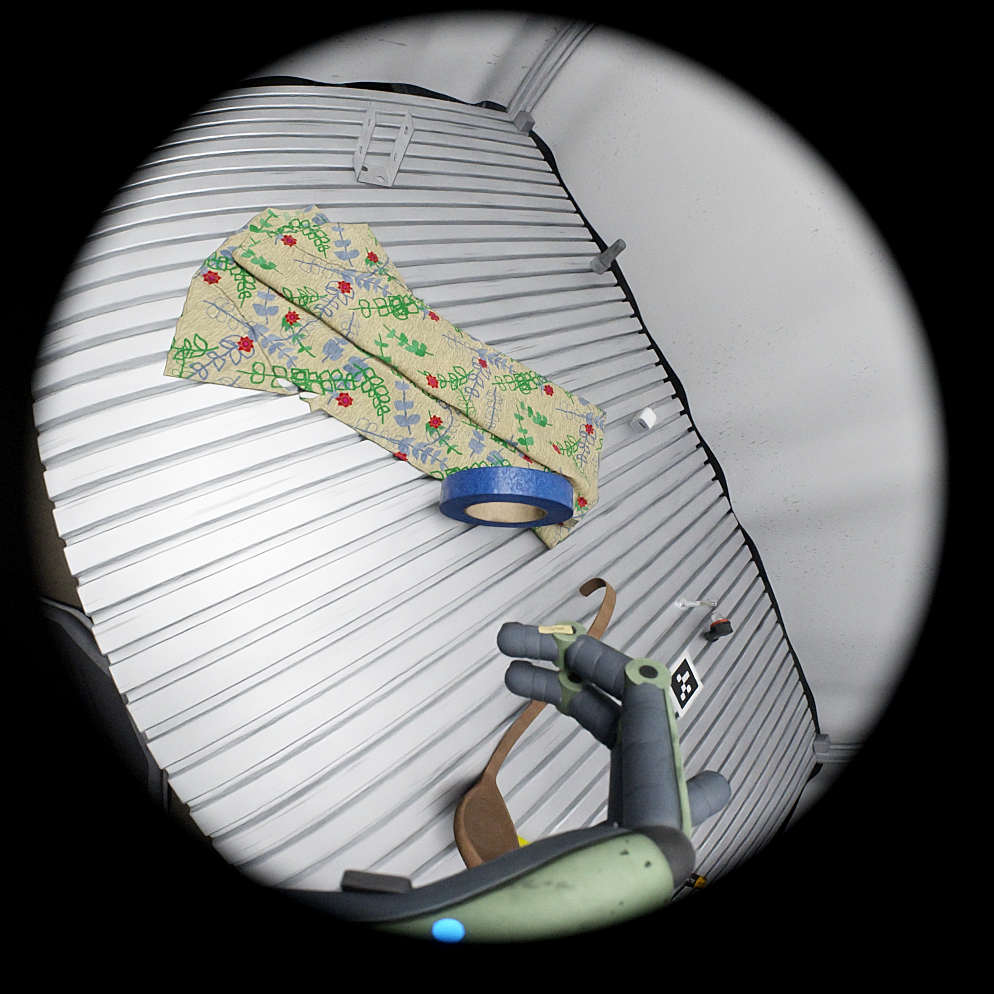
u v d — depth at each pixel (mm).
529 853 73
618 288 712
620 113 601
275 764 298
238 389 360
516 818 373
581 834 79
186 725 273
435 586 402
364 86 1672
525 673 165
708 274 605
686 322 663
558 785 409
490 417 473
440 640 389
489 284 554
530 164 698
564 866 68
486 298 551
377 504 396
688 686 533
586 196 711
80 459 282
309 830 294
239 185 411
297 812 290
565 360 586
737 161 519
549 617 456
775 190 494
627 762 107
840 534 584
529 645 163
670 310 673
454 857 335
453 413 465
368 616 375
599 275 694
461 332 503
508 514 426
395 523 412
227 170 411
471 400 467
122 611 281
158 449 315
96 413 305
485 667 404
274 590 332
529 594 458
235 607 315
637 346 688
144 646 283
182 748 266
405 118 455
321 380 400
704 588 603
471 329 516
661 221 645
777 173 483
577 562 497
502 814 345
